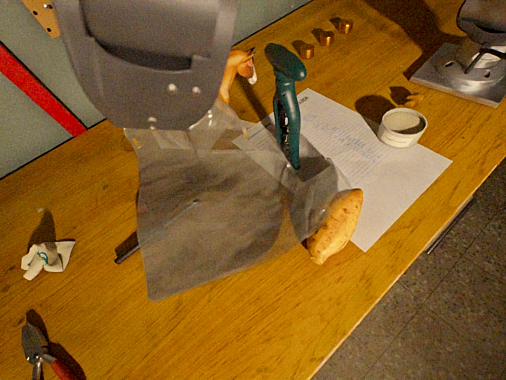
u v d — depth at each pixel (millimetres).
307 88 500
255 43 635
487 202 1153
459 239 1082
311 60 554
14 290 351
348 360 909
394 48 531
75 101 508
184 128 197
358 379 875
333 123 435
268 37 642
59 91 480
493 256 1025
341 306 277
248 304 293
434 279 1011
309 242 297
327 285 291
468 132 381
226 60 139
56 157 502
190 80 144
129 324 301
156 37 116
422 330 925
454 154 363
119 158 471
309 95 487
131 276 335
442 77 442
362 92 469
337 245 282
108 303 320
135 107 155
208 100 162
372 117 429
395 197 340
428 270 1033
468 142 371
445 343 893
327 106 462
